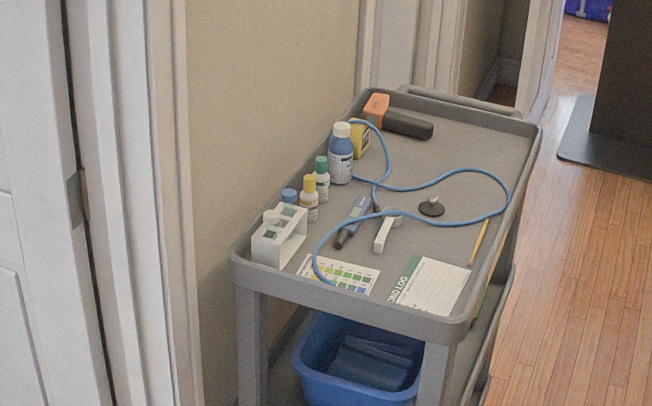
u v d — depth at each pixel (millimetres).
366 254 1491
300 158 1813
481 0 3299
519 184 1626
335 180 1655
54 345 1480
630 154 3524
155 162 1232
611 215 3165
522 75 2989
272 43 1529
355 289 1411
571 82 4092
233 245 1433
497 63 3978
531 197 3241
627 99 3514
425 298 1399
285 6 1541
